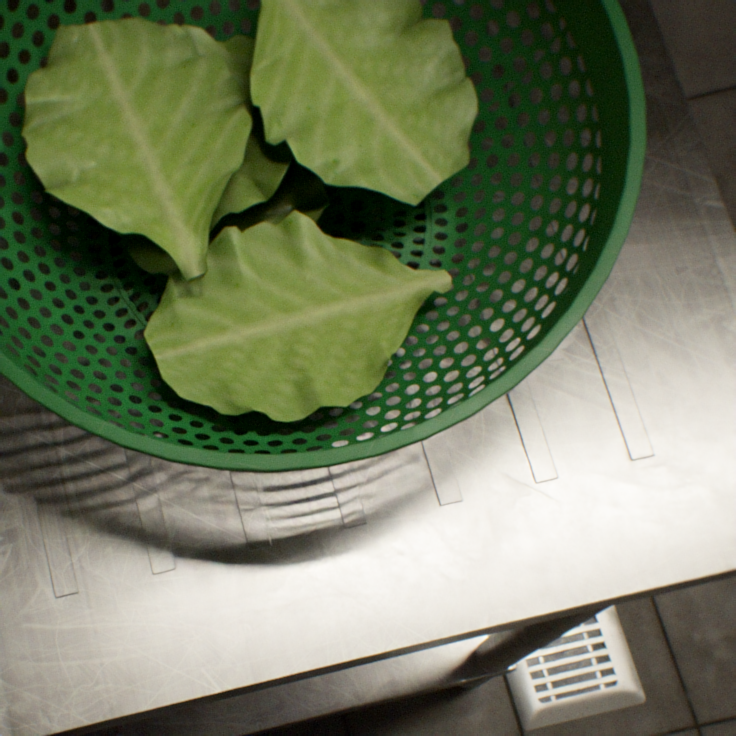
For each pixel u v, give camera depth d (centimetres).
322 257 59.9
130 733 123.2
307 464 49.6
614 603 61.8
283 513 59.9
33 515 60.0
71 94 60.3
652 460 60.3
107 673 58.0
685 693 141.4
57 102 60.1
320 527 59.7
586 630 142.9
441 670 124.5
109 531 59.8
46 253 61.4
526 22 60.0
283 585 59.0
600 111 56.2
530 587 58.8
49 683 57.9
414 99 61.1
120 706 57.6
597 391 61.3
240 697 124.0
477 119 62.7
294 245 59.9
